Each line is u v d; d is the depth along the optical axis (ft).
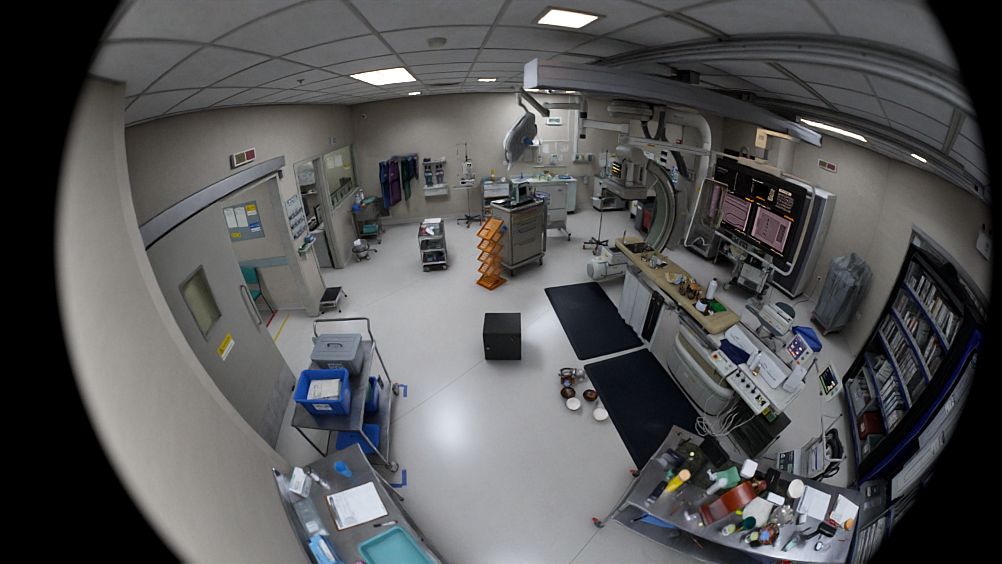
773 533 1.784
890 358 3.420
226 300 5.230
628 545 4.048
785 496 2.406
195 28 0.943
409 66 7.066
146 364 0.913
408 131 20.003
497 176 23.185
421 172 21.542
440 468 6.264
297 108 10.080
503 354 10.060
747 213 9.025
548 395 8.836
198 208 4.181
